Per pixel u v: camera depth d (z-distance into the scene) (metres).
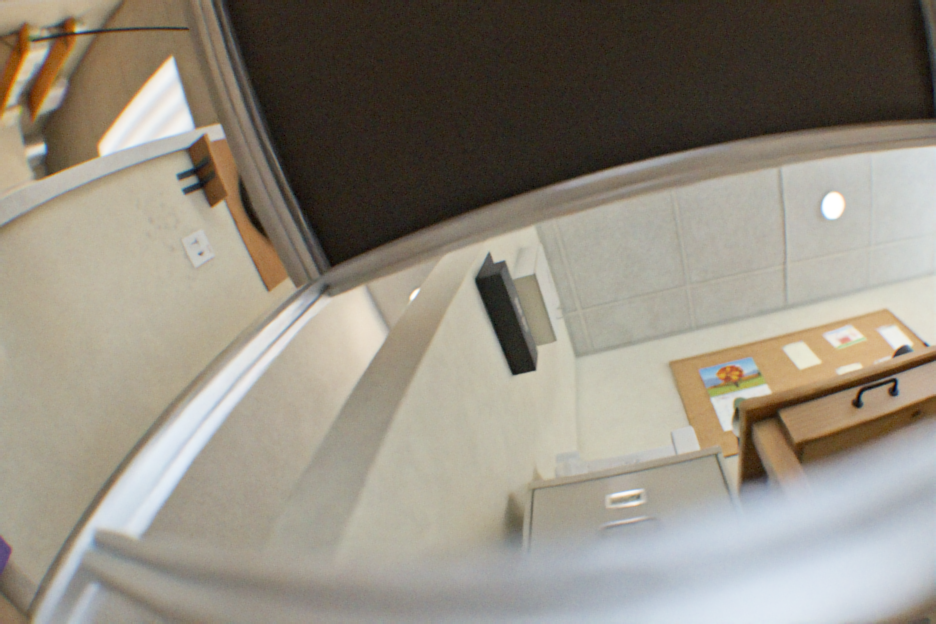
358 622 0.108
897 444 0.676
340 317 1.904
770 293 2.155
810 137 0.503
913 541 0.074
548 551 0.116
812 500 0.099
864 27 0.418
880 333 1.752
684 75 0.510
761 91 0.511
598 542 0.114
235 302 1.226
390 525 0.429
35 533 0.348
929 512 0.085
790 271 2.075
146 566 0.160
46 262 0.489
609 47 0.495
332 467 0.446
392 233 0.658
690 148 0.571
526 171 0.602
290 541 0.355
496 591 0.109
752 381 1.800
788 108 0.519
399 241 0.648
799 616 0.075
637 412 1.899
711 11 0.451
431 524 0.516
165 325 0.907
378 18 0.463
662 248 2.049
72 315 0.577
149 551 0.158
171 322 0.932
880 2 0.385
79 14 0.755
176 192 0.963
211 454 1.015
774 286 2.130
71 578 0.150
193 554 0.150
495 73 0.520
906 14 0.383
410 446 0.520
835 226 1.910
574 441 1.774
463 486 0.643
